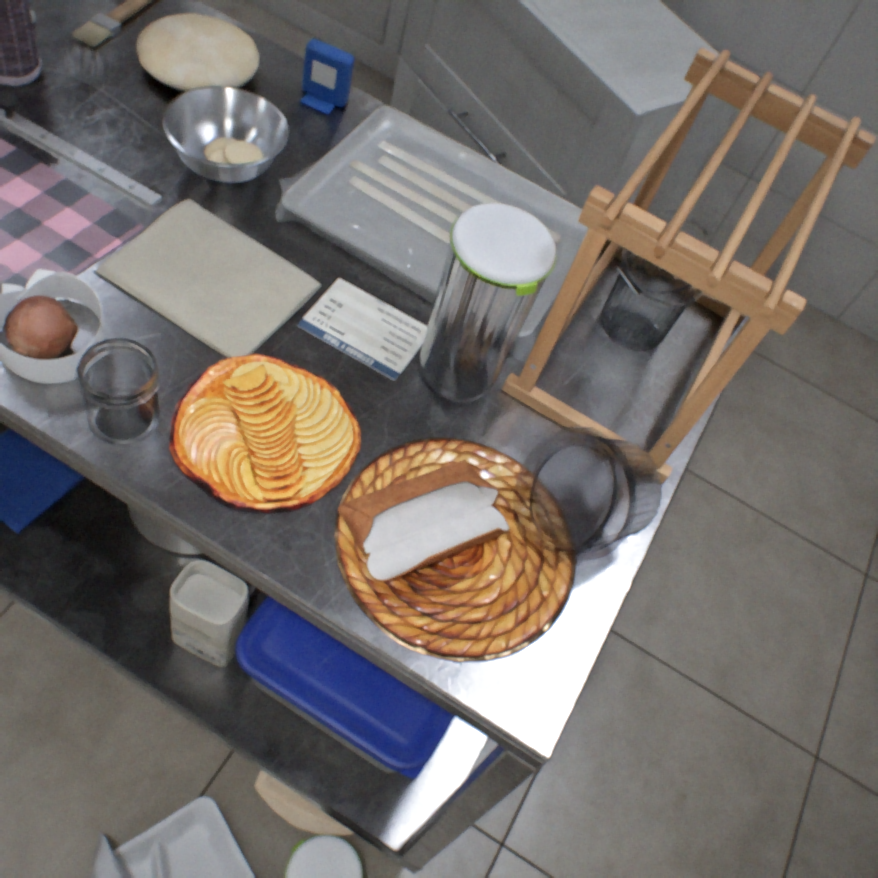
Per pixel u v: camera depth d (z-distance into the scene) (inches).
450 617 38.29
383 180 53.20
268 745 60.24
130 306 44.33
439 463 42.65
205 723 60.22
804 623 83.37
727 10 91.11
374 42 113.81
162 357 43.06
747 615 82.51
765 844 71.01
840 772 75.89
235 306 45.49
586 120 75.76
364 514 38.94
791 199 101.26
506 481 42.96
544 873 66.27
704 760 73.80
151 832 60.69
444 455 42.98
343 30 114.79
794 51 90.60
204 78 52.90
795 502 91.27
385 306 47.93
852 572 87.89
